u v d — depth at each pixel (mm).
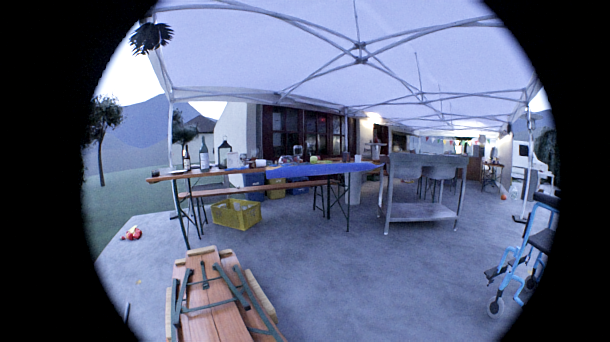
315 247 1559
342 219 2241
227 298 610
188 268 723
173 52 1058
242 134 3313
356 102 4015
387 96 3821
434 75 2848
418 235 1642
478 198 2713
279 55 2028
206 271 772
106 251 734
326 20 1594
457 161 1464
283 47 1893
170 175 1053
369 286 1002
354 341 588
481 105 2932
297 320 738
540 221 1078
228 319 490
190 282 648
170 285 781
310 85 2978
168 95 1649
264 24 1414
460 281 832
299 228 1981
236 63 1909
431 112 5347
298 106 3340
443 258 1158
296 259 1358
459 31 995
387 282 1017
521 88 1053
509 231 1219
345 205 2834
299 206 2812
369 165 1796
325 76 2754
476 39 932
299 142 3865
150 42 431
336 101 3838
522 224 1239
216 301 574
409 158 1563
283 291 972
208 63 1695
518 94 1301
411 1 943
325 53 2186
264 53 1906
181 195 1584
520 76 895
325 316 771
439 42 1460
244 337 420
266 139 3348
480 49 1050
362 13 1530
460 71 2002
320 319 749
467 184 4219
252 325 537
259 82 2540
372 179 5079
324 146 4939
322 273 1175
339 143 4812
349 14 1543
